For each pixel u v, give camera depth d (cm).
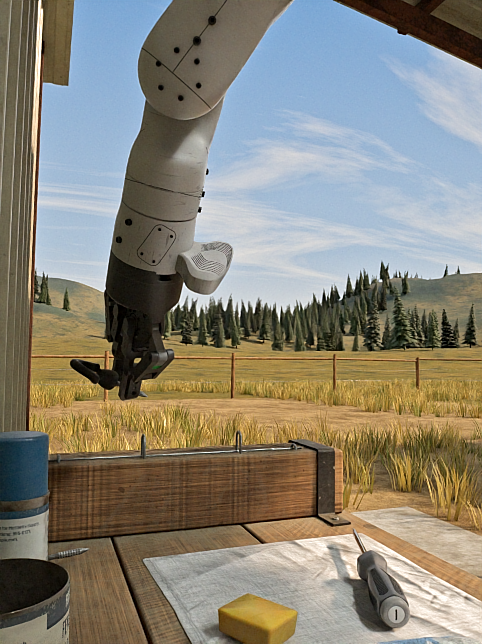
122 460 65.1
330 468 73.3
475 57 251.2
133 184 44.8
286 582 50.6
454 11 245.7
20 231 182.4
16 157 154.5
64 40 306.8
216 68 38.3
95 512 62.5
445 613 44.2
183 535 64.4
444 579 51.6
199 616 43.5
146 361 51.0
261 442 639.6
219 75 38.6
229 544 61.4
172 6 37.2
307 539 63.0
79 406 1186.4
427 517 360.0
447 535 322.2
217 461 68.1
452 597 47.3
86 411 1074.8
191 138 46.0
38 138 301.3
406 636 40.4
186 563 55.2
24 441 42.6
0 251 123.1
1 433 44.9
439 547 301.1
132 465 64.4
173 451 72.0
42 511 43.5
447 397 1505.0
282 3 38.3
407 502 399.2
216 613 44.1
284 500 71.0
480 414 1084.8
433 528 336.0
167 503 65.6
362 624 42.3
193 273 46.1
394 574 52.6
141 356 54.9
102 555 57.3
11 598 36.8
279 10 38.8
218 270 47.7
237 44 38.1
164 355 50.7
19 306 181.3
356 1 229.0
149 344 53.7
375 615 43.9
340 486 74.0
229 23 37.3
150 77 38.4
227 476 68.4
